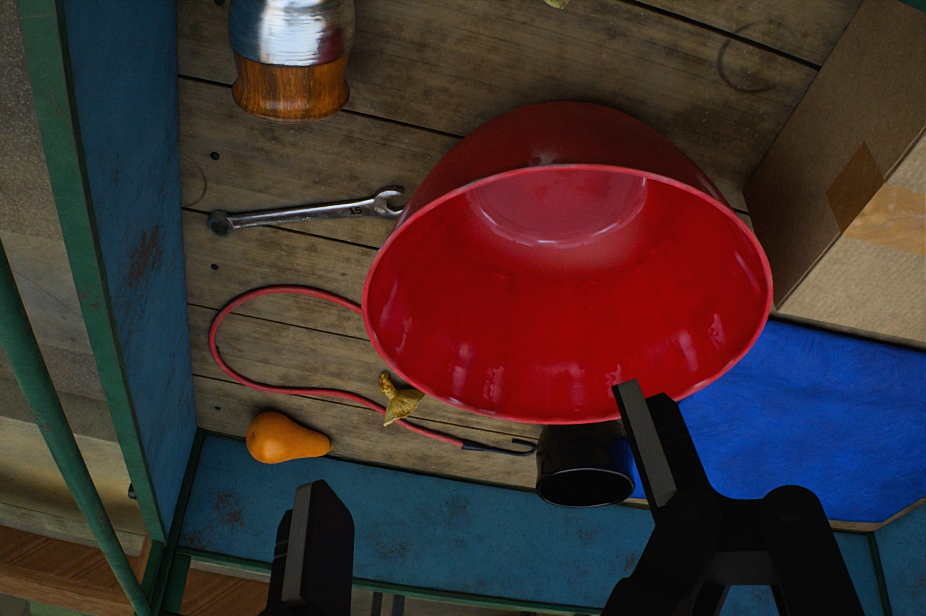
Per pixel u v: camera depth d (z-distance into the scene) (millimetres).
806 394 795
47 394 385
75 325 1881
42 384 375
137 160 473
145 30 423
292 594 161
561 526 1045
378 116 551
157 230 567
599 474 919
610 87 515
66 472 461
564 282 643
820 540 120
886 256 448
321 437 954
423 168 591
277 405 919
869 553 1144
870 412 839
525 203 607
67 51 313
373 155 583
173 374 747
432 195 429
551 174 579
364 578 930
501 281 639
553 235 635
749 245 455
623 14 467
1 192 1484
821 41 466
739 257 493
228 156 592
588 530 1051
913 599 1033
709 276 544
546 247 642
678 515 137
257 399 911
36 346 355
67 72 320
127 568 661
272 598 167
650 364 590
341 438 978
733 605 1030
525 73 511
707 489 144
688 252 565
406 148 575
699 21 466
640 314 607
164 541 853
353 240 665
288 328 782
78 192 381
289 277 713
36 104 332
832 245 445
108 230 443
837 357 720
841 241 441
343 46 437
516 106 535
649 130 459
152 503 750
